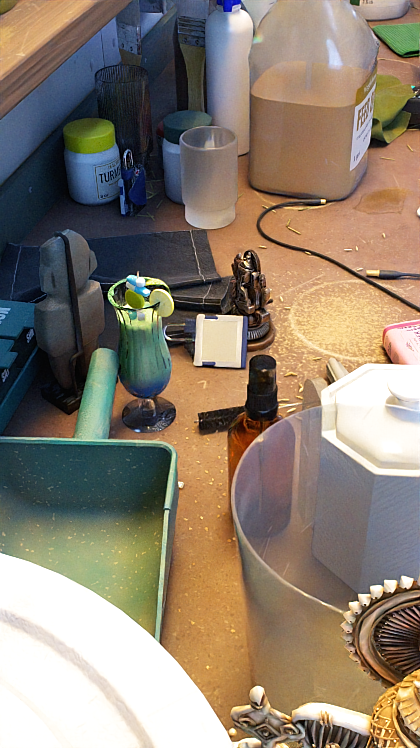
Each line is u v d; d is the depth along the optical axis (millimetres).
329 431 563
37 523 667
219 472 713
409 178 1140
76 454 630
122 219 1067
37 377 820
